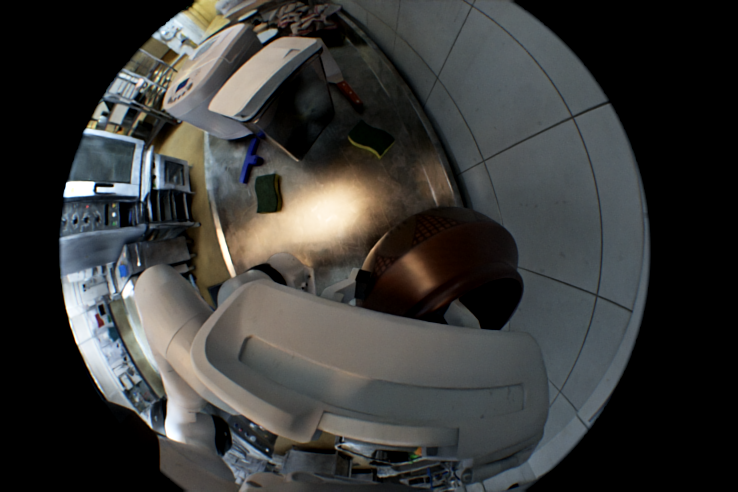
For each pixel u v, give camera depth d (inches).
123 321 23.71
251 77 6.19
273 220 18.39
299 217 18.18
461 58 5.16
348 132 16.64
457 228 4.55
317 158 17.23
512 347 2.55
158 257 36.55
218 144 17.46
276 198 17.03
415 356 2.67
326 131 16.74
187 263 59.66
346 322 3.26
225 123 12.07
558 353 4.63
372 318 3.39
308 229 18.29
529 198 6.56
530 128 4.34
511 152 6.53
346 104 16.12
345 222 17.97
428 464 28.13
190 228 57.21
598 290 2.33
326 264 18.67
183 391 4.92
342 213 17.87
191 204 55.75
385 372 2.42
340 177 17.39
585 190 2.59
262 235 18.70
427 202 17.18
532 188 6.07
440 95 9.72
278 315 3.20
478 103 6.79
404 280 4.91
